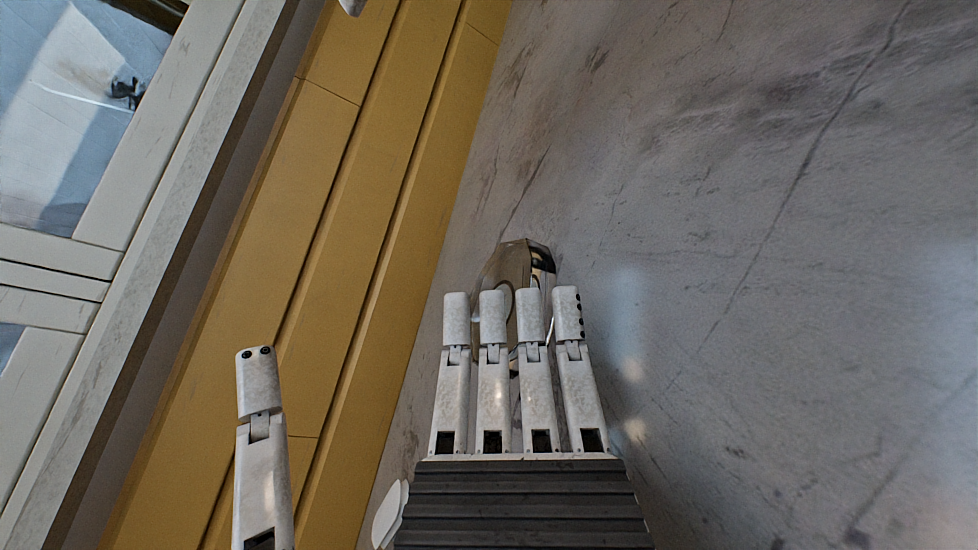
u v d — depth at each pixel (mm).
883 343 89
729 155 146
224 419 529
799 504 94
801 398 100
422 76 713
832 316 100
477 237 439
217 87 553
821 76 122
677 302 147
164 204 469
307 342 588
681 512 120
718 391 121
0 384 431
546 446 121
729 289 129
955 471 73
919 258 88
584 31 328
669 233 162
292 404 573
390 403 650
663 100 195
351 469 611
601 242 207
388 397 648
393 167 674
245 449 109
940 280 83
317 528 581
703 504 115
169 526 492
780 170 125
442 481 102
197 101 545
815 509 91
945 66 94
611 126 236
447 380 143
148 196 508
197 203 491
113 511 472
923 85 97
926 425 79
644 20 239
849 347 94
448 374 145
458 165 743
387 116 674
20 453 436
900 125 99
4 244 438
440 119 728
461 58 760
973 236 81
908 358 84
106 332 436
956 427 75
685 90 182
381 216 659
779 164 126
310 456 582
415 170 699
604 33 289
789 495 96
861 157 105
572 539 82
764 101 139
